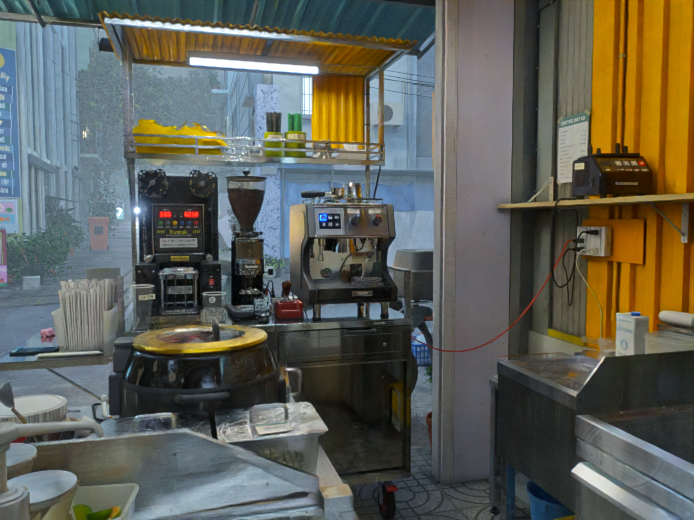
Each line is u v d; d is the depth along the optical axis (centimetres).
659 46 206.8
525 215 286.1
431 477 286.9
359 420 236.8
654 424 151.0
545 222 275.1
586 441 147.4
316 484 88.8
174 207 232.3
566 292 264.2
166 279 247.0
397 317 237.8
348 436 235.9
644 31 216.3
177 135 240.9
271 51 250.7
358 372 235.4
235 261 249.1
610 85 231.1
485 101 273.1
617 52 229.3
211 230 250.2
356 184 255.0
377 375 237.8
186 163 256.0
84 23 355.2
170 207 231.8
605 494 134.6
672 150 204.7
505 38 274.0
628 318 194.8
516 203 259.6
